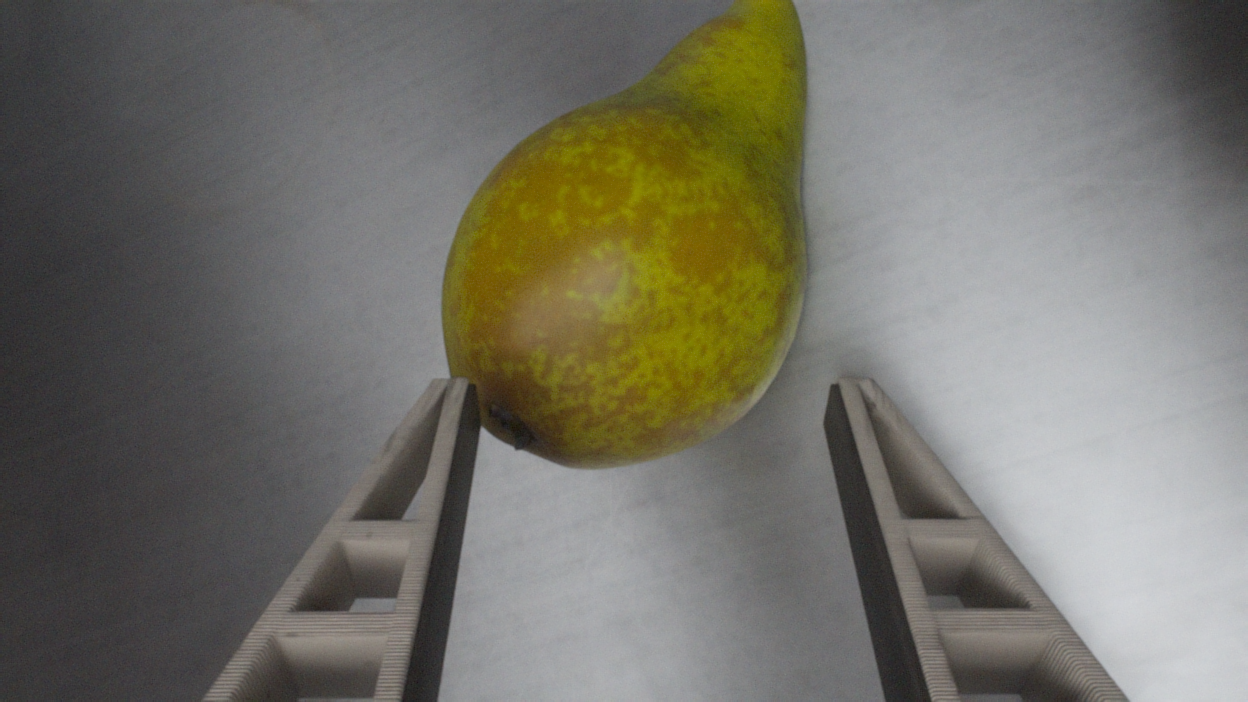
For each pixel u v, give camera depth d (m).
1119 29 0.164
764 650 0.164
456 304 0.136
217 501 0.212
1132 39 0.163
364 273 0.211
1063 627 0.088
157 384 0.225
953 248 0.167
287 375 0.212
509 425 0.138
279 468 0.208
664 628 0.171
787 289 0.139
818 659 0.161
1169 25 0.162
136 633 0.213
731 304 0.131
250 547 0.206
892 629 0.091
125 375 0.230
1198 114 0.157
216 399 0.218
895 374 0.166
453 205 0.206
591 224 0.126
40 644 0.222
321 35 0.230
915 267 0.168
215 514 0.212
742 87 0.153
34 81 0.264
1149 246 0.156
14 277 0.250
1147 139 0.159
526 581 0.182
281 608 0.089
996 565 0.095
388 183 0.214
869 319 0.169
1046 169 0.164
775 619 0.164
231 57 0.239
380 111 0.219
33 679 0.220
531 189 0.130
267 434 0.211
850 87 0.179
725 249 0.129
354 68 0.224
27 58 0.267
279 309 0.217
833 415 0.116
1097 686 0.084
